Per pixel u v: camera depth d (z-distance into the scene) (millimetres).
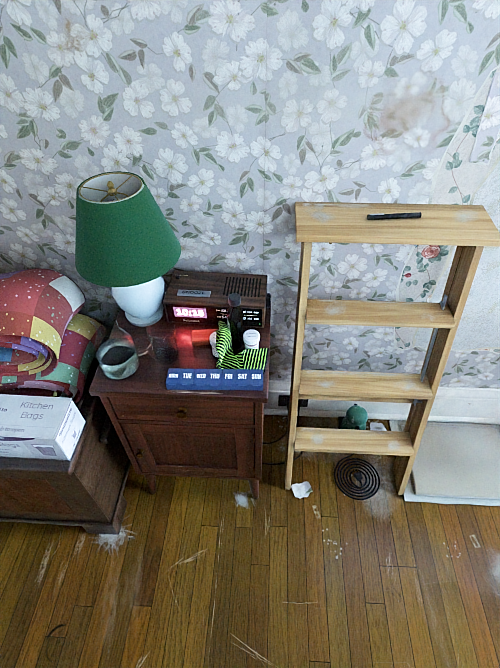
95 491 1160
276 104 855
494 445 1510
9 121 909
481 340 1330
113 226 842
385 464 1509
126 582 1257
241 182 983
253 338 982
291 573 1270
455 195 978
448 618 1188
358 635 1163
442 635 1161
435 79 807
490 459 1469
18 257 1185
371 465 1501
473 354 1380
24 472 991
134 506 1413
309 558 1298
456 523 1366
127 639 1161
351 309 1062
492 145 886
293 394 1205
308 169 951
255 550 1315
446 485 1409
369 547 1318
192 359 1024
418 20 741
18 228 1112
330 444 1304
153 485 1399
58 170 986
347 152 918
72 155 957
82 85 849
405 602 1216
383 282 1179
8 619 1196
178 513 1396
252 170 960
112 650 1144
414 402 1233
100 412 1177
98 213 830
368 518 1379
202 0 737
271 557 1301
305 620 1188
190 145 926
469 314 1251
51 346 938
